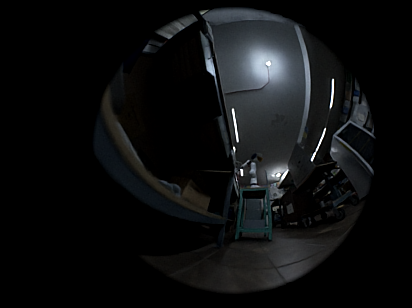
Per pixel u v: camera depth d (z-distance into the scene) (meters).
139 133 0.207
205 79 0.348
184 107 0.523
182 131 0.511
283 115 1.874
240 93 1.720
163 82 0.257
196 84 0.383
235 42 0.696
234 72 1.348
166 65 0.176
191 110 0.540
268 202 0.691
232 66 1.234
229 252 0.187
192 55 0.172
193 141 0.559
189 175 0.458
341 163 0.340
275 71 1.131
